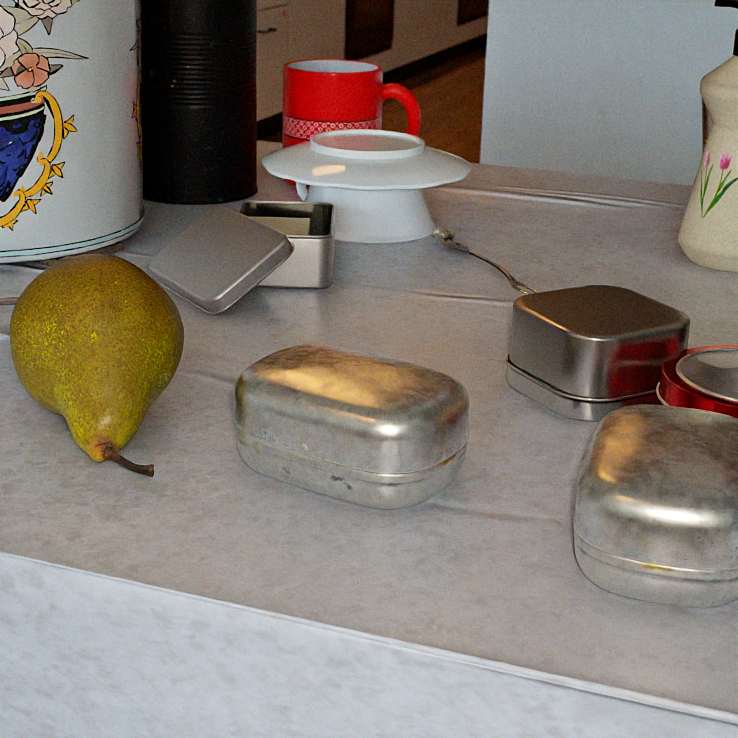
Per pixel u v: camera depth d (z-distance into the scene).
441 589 0.490
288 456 0.554
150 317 0.596
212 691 0.491
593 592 0.491
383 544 0.521
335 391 0.547
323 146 0.933
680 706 0.424
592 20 2.206
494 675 0.446
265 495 0.558
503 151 2.330
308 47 5.284
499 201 1.057
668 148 2.231
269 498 0.555
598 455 0.498
